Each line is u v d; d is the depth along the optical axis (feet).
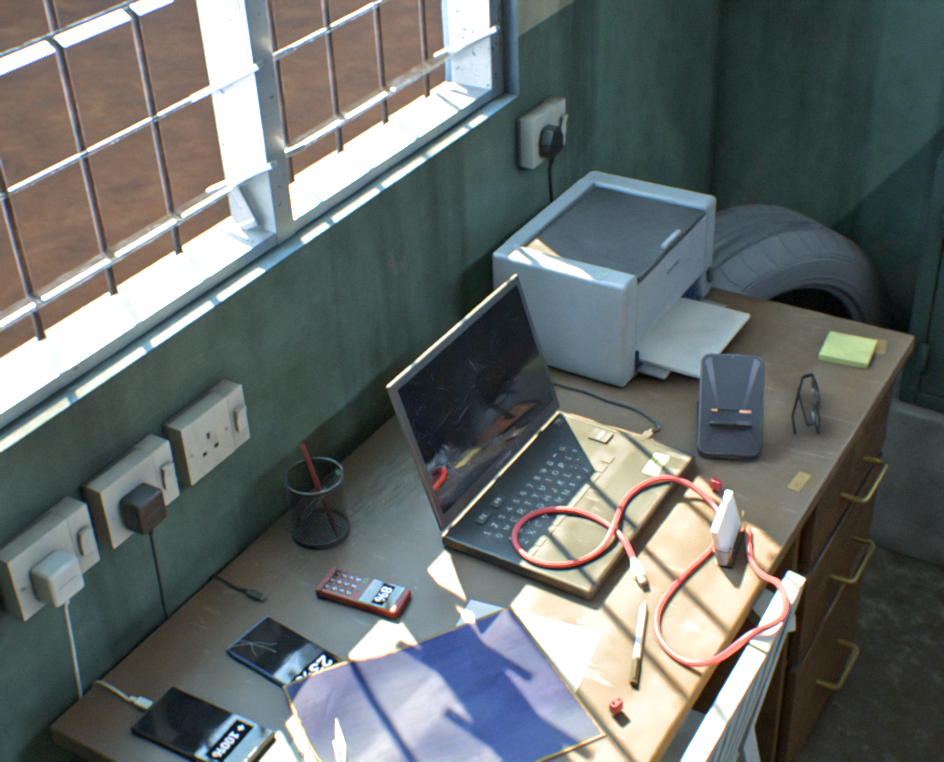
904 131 9.513
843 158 9.854
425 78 7.418
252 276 5.872
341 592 5.733
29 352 5.293
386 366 7.008
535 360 6.556
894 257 10.023
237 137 5.899
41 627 5.288
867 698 8.457
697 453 6.515
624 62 8.567
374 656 5.451
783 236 8.793
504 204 7.676
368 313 6.724
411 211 6.829
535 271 6.896
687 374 6.990
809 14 9.465
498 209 7.630
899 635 8.898
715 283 8.604
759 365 6.437
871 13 9.235
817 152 9.940
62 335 5.391
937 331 8.667
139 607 5.774
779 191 10.259
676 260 7.149
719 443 6.430
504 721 5.148
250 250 5.947
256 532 6.380
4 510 4.957
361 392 6.861
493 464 6.270
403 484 6.407
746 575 5.781
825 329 7.405
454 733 5.109
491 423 6.259
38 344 5.340
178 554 5.910
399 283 6.906
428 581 5.831
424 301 7.175
